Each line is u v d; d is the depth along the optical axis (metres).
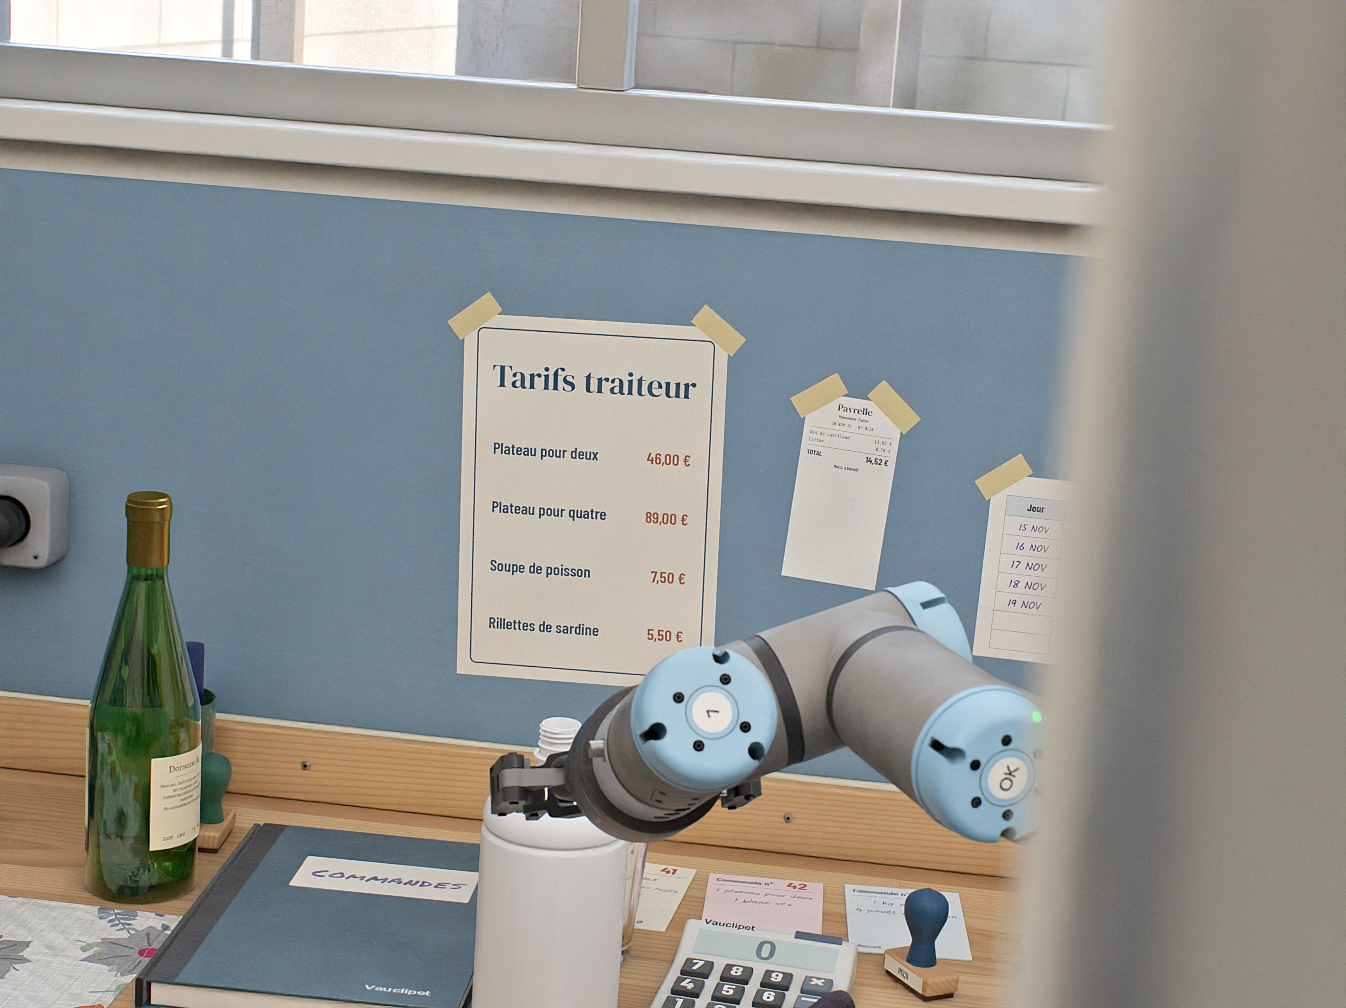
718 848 1.933
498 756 1.943
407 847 1.826
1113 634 0.096
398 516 1.929
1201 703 0.083
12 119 1.874
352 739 1.956
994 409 1.850
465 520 1.922
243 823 1.915
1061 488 0.127
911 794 1.000
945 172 1.855
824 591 1.898
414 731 1.966
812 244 1.841
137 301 1.919
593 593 1.921
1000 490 1.862
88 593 1.977
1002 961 1.748
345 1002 1.562
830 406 1.865
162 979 1.566
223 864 1.770
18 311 1.933
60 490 1.940
